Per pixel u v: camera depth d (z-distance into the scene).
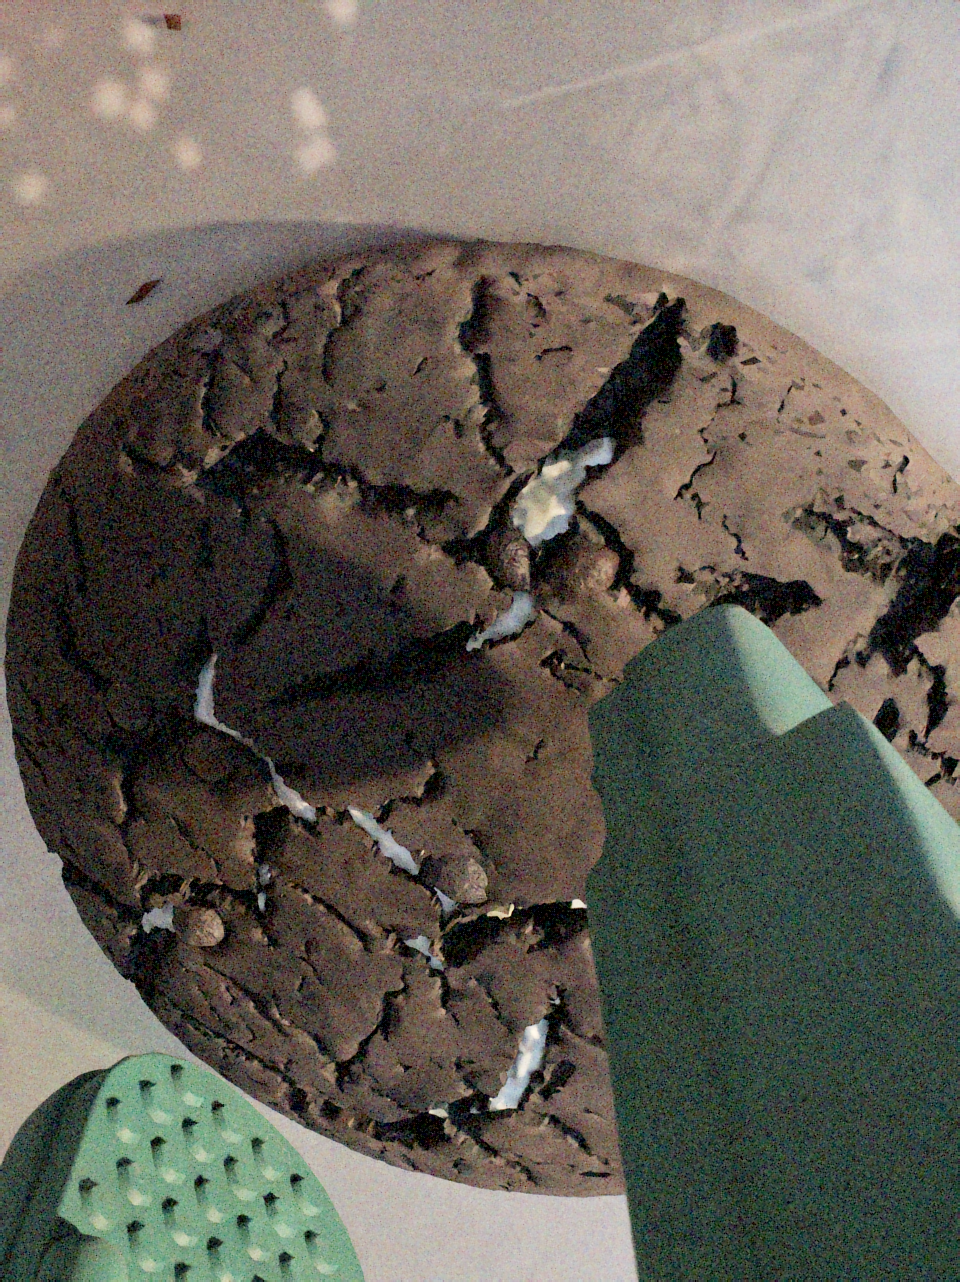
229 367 0.127
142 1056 0.116
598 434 0.122
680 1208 0.058
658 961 0.071
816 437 0.118
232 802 0.139
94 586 0.137
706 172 0.123
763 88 0.119
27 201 0.139
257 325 0.127
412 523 0.124
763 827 0.071
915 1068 0.053
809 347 0.120
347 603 0.128
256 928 0.145
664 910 0.074
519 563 0.122
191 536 0.131
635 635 0.122
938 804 0.075
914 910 0.061
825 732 0.074
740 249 0.125
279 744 0.134
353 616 0.128
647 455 0.118
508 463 0.120
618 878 0.079
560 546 0.122
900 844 0.064
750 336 0.118
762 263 0.125
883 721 0.124
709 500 0.118
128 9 0.130
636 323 0.118
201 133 0.133
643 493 0.119
